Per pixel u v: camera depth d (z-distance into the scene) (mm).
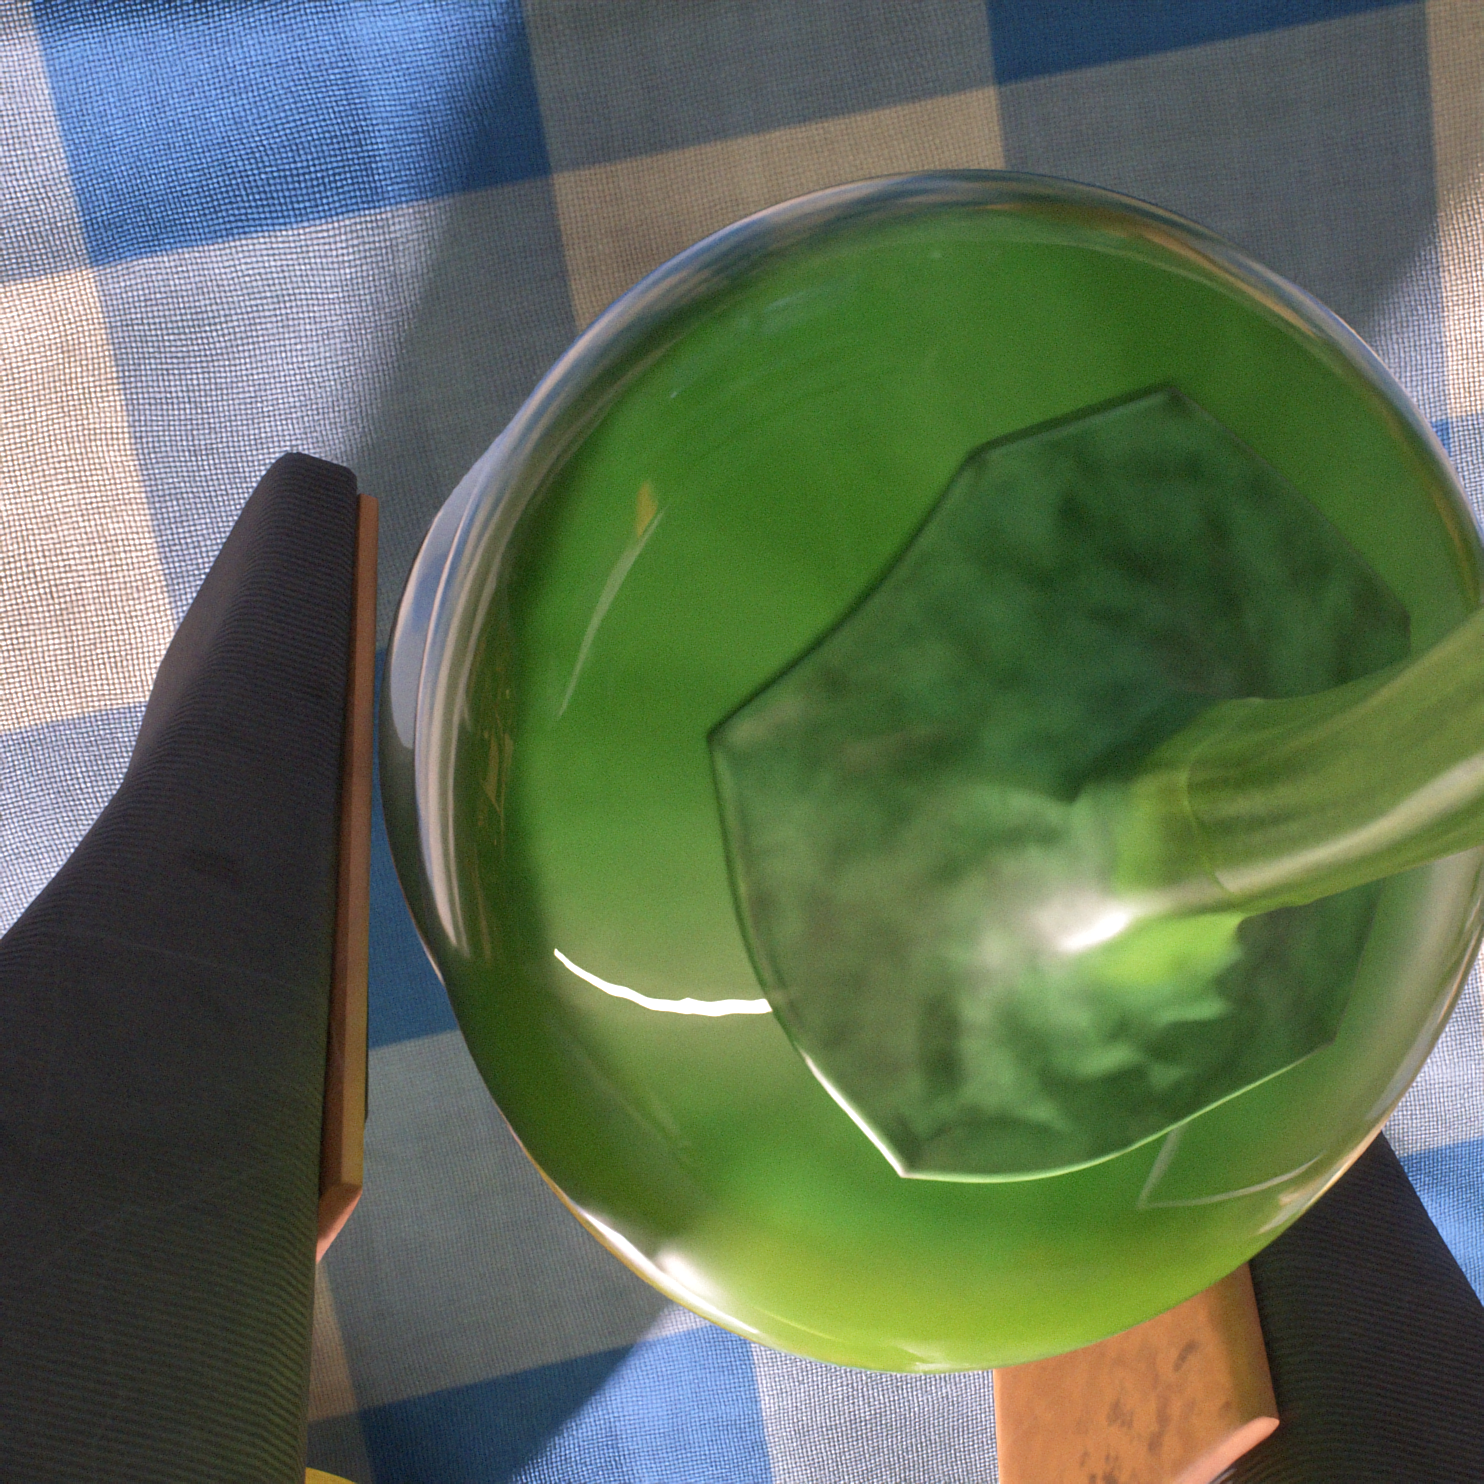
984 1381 309
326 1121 122
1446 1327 139
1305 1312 136
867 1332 97
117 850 123
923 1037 92
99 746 267
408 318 258
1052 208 96
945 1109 93
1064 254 95
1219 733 85
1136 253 96
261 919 124
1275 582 95
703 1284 96
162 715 138
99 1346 108
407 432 262
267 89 249
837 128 259
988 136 262
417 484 264
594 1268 296
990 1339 99
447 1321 295
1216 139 266
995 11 258
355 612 139
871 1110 93
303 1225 117
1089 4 259
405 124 252
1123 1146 96
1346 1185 142
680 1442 305
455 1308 294
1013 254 94
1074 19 259
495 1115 288
